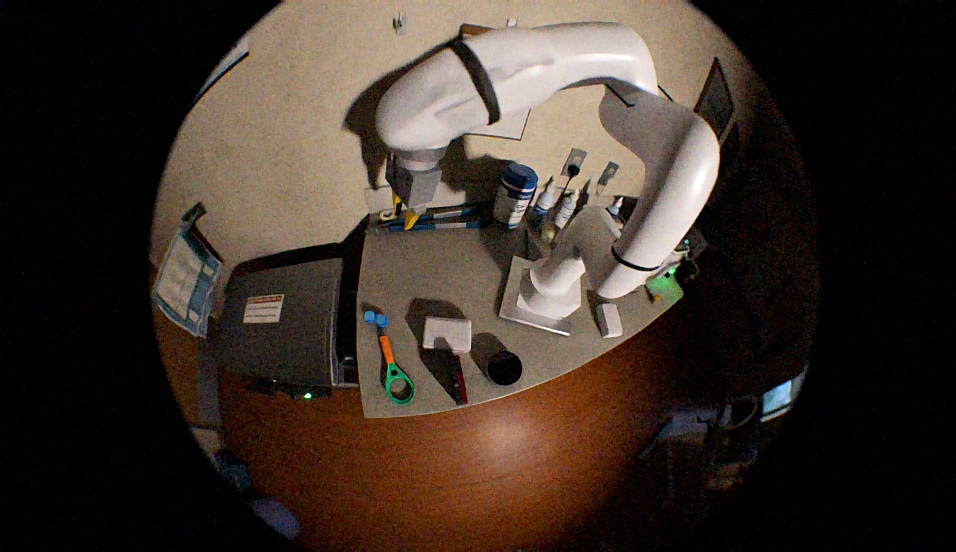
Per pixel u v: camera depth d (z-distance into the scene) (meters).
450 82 0.087
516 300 0.471
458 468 0.736
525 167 0.515
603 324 0.467
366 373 0.312
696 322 1.831
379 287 0.430
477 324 0.429
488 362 0.358
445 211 0.628
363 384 0.297
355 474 0.522
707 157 0.057
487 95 0.093
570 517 0.458
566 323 0.458
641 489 0.495
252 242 0.401
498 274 0.521
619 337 0.471
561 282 0.379
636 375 1.258
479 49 0.068
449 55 0.072
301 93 0.172
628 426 0.963
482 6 0.135
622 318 0.513
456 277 0.490
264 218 0.373
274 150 0.241
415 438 0.811
